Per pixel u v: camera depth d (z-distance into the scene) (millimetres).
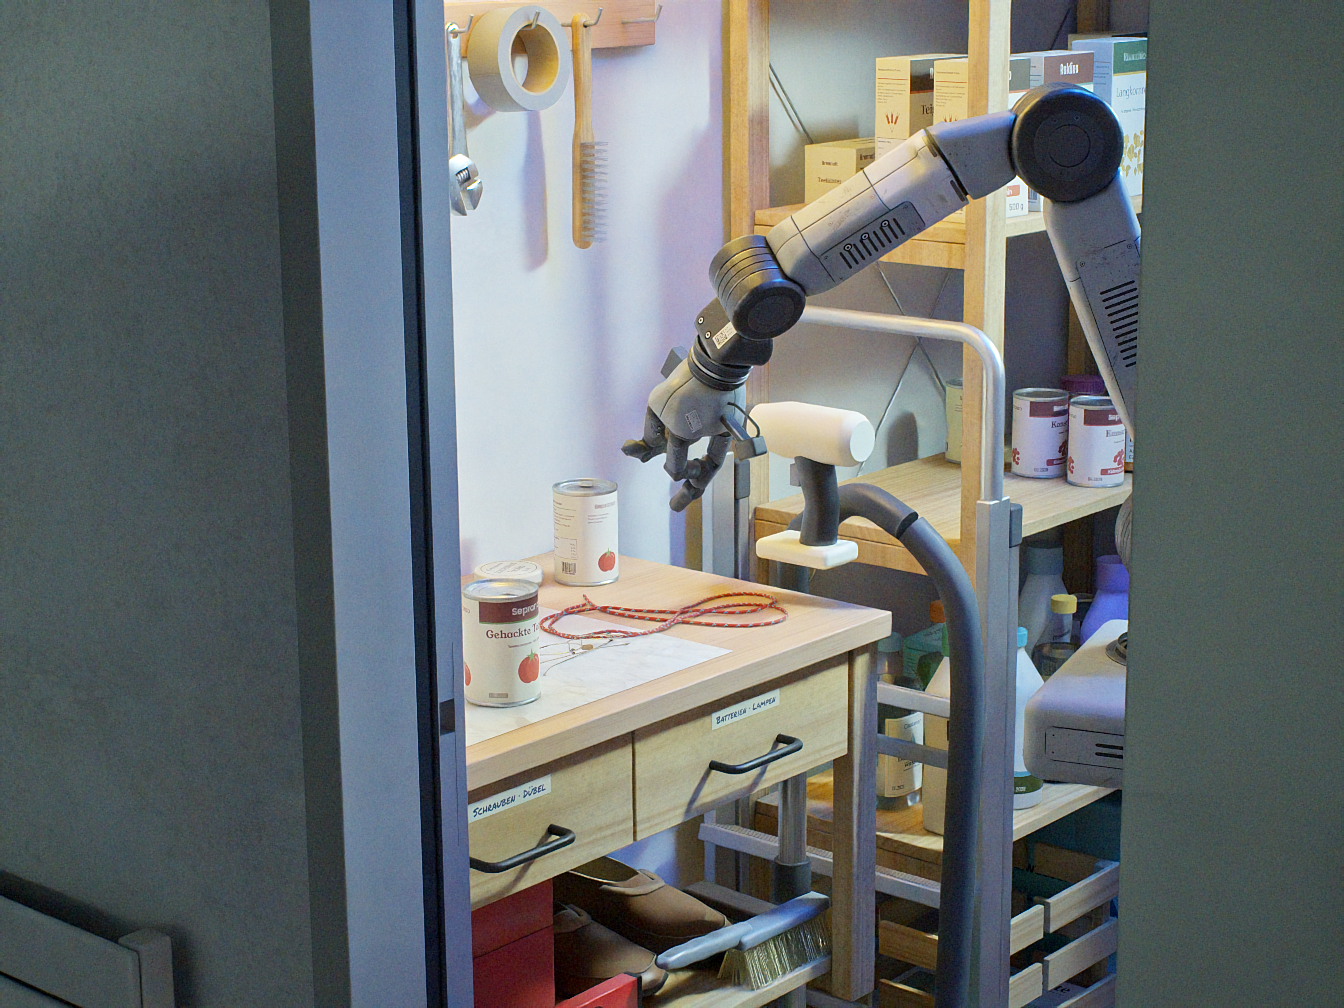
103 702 2086
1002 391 2874
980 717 2760
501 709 2412
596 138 2974
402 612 1903
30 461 2093
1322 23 654
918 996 3254
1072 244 2225
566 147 2937
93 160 1963
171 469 1968
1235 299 685
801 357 3336
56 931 2058
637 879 2869
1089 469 3305
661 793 2508
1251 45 668
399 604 1899
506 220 2879
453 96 2718
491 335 2887
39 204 2020
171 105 1888
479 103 2820
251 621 1936
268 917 1990
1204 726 716
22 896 2222
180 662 2006
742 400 2368
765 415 2727
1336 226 662
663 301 3108
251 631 1938
